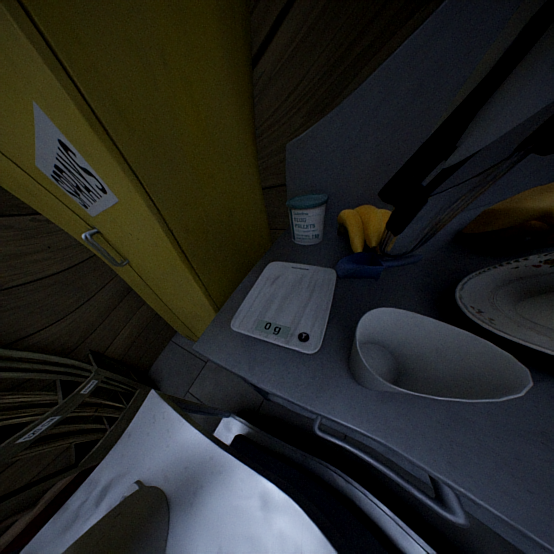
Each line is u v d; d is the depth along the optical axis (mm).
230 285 503
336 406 183
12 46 165
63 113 180
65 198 351
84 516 279
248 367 252
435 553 490
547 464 132
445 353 135
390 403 162
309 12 276
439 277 239
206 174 281
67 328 813
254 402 1033
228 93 283
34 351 715
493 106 115
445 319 198
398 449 141
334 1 267
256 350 266
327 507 486
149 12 201
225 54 270
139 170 200
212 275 421
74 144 203
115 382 1035
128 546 203
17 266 670
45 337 768
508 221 231
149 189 214
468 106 118
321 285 283
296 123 323
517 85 111
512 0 235
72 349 857
